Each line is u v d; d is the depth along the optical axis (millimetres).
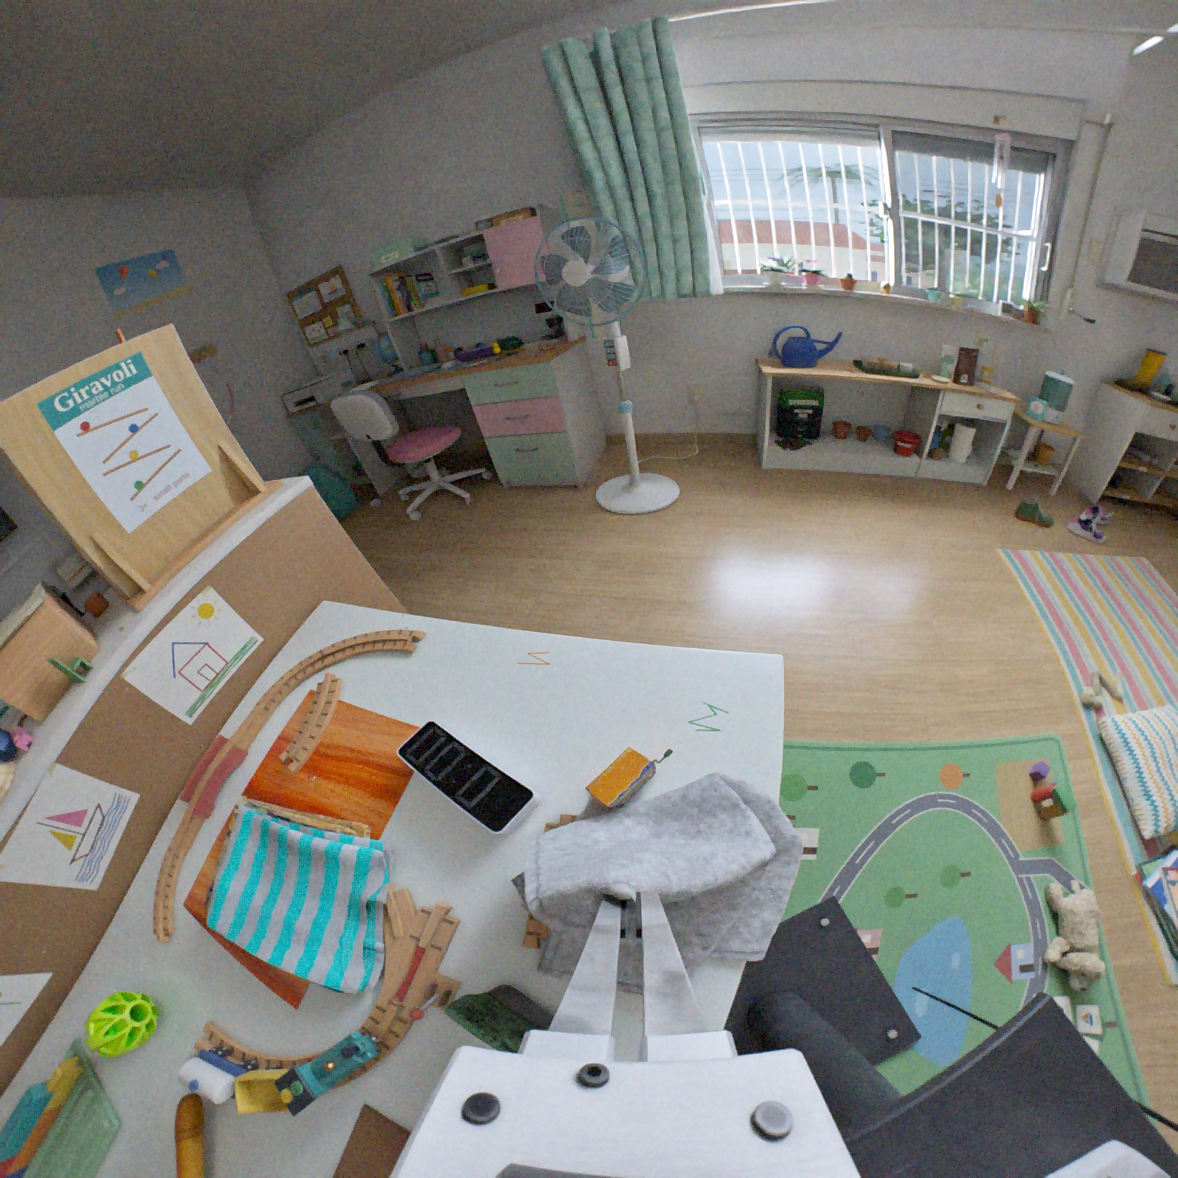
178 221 968
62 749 221
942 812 550
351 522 2137
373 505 2211
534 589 1423
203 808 332
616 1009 163
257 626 560
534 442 1775
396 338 1837
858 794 666
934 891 410
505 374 1536
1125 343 654
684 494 1744
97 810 236
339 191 1281
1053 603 834
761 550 1372
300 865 270
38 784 174
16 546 767
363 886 265
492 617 1347
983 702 718
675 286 1234
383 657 542
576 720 421
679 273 1189
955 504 1355
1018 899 295
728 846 248
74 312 740
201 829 319
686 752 367
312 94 608
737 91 640
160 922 183
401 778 386
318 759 413
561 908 130
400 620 599
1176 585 590
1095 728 481
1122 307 558
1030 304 834
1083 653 656
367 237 1535
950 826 515
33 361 657
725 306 1531
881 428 1664
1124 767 340
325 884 260
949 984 225
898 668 889
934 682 820
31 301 531
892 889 457
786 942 435
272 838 285
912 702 800
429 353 1969
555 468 1861
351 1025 138
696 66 572
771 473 1773
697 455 2026
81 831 201
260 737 446
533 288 1664
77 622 335
